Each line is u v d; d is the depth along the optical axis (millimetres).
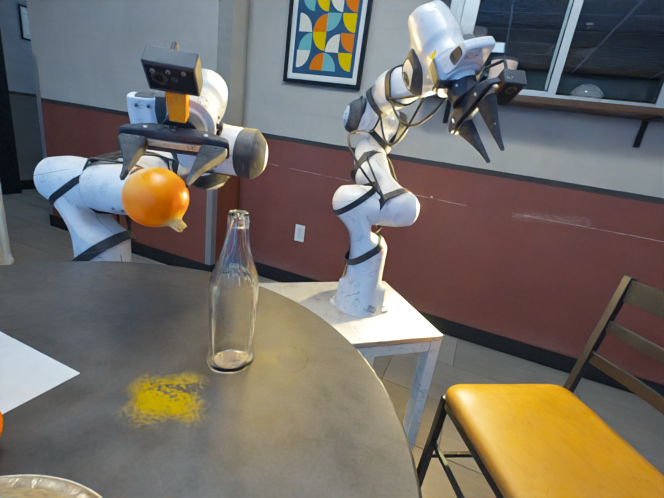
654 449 1492
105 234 780
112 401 401
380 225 1067
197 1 1973
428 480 1198
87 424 368
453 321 2130
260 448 371
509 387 1001
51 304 565
